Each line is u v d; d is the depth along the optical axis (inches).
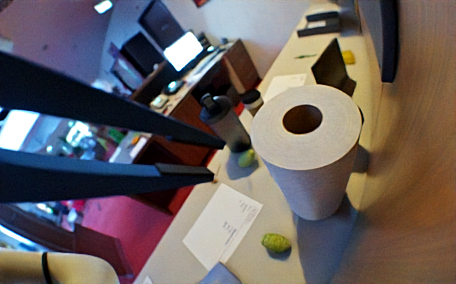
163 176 2.66
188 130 2.66
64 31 58.67
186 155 65.99
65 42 70.43
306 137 5.55
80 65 138.51
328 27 23.56
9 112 81.26
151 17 91.18
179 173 2.89
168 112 58.62
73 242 45.61
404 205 2.16
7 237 82.87
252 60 85.25
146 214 77.39
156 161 62.51
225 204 16.19
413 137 2.33
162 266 15.10
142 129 2.15
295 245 10.40
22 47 32.81
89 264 5.37
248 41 74.94
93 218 114.70
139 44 107.30
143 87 67.72
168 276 13.94
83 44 101.04
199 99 73.76
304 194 6.71
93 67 199.54
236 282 10.39
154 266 15.58
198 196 18.83
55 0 30.63
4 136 81.10
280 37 63.40
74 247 44.19
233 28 71.84
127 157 56.61
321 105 5.94
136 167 2.59
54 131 255.42
